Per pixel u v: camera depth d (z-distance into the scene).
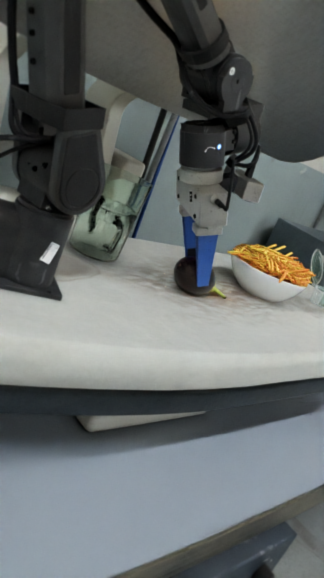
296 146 1.085
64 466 0.584
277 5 0.685
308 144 1.085
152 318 0.598
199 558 0.571
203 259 0.680
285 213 2.024
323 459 0.836
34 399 0.470
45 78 0.435
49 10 0.401
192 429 0.766
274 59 0.796
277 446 0.817
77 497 0.547
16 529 0.477
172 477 0.644
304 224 2.148
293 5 0.689
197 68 0.565
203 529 0.578
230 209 1.807
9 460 0.557
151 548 0.522
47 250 0.517
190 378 0.554
